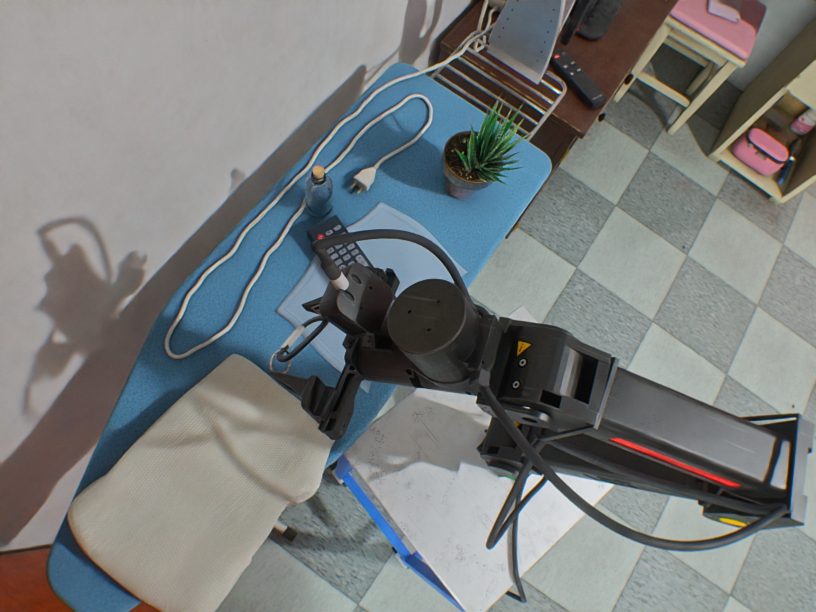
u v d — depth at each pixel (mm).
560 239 1862
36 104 465
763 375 1799
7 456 759
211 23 597
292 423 725
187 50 592
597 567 1537
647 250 1894
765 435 445
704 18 1676
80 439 935
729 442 436
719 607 1539
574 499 374
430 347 397
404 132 906
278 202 837
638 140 2046
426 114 923
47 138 499
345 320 442
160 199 724
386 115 909
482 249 855
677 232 1935
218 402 709
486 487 782
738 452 435
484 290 1767
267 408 727
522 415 428
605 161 1993
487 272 1788
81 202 594
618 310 1805
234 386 713
